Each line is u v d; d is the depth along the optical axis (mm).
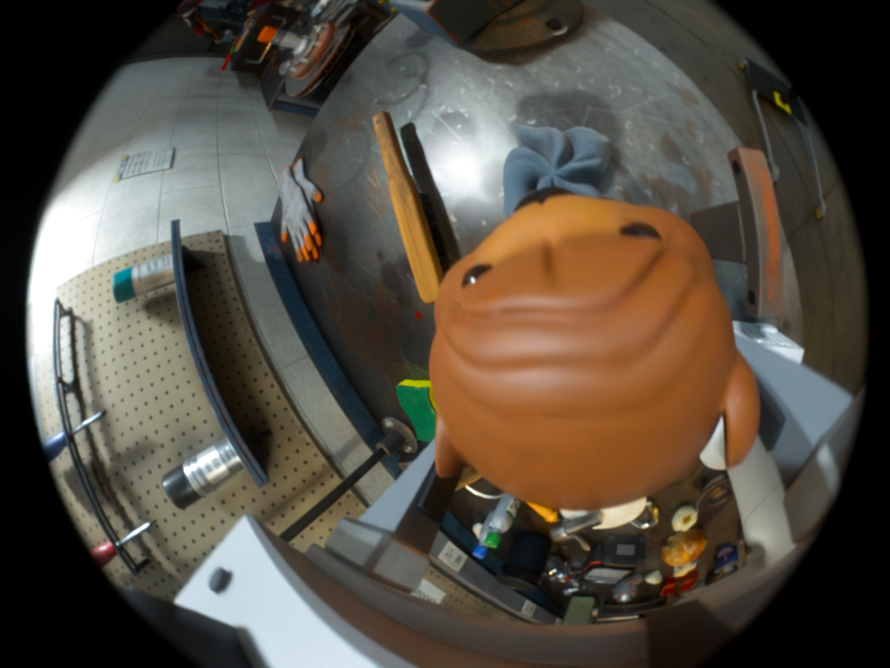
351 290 392
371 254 344
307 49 280
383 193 300
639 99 115
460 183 246
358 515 357
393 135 223
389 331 375
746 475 56
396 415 439
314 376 461
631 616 309
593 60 115
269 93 513
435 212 273
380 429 487
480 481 290
